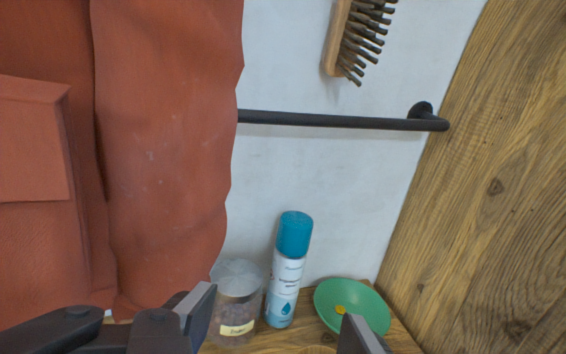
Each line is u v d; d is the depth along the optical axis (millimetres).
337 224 569
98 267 274
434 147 520
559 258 376
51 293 209
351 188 540
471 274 465
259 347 489
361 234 600
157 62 198
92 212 251
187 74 208
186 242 270
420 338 558
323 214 548
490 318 444
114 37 192
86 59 207
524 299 407
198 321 110
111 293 291
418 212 554
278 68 408
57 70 204
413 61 462
